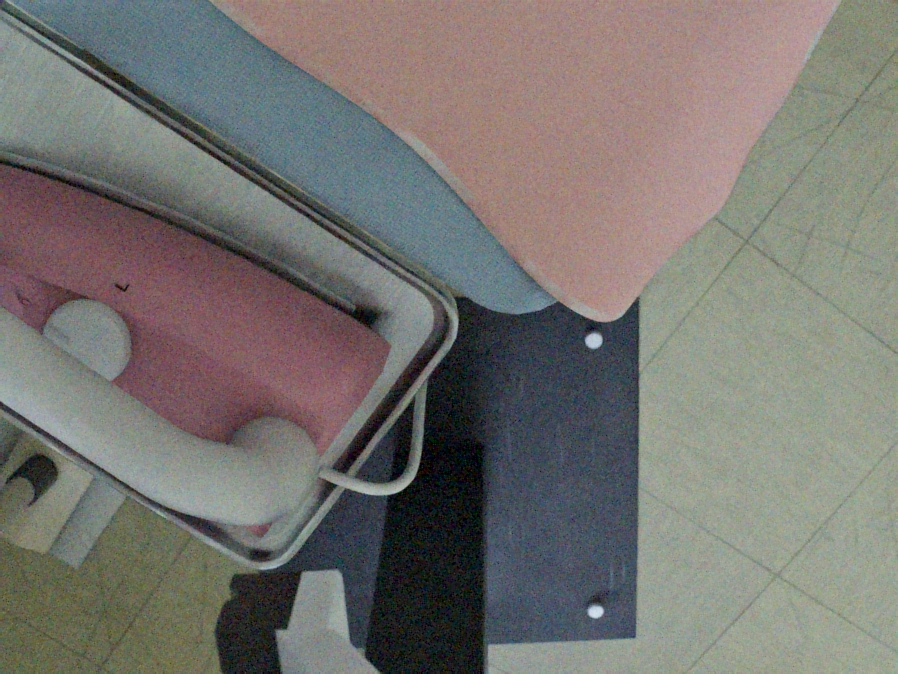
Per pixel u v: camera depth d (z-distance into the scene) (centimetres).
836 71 125.0
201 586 149.5
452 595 110.7
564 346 135.6
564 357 136.1
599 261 49.9
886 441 140.3
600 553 145.0
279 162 49.1
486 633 114.3
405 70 47.4
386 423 54.4
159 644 152.9
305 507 57.3
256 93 48.0
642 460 141.8
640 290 52.9
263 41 47.1
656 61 47.0
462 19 46.7
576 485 141.8
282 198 51.9
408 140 48.4
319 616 15.6
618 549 144.8
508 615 148.4
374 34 47.0
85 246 47.9
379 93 47.8
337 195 49.5
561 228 49.4
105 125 51.0
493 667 152.8
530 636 149.5
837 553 145.9
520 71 47.4
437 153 48.6
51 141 51.3
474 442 140.1
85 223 48.6
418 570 115.1
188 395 48.7
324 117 48.3
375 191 49.4
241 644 15.4
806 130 127.4
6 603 151.4
